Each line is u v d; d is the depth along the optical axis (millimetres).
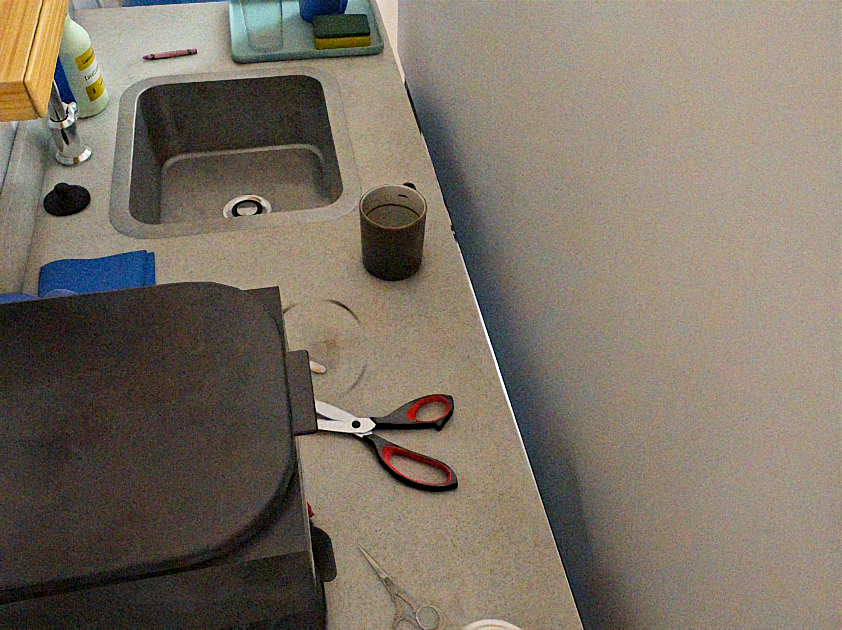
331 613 665
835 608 402
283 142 1304
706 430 512
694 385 520
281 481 392
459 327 887
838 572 396
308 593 434
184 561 366
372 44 1277
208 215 1188
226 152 1291
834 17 350
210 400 421
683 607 580
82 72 1066
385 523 723
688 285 512
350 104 1170
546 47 719
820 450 398
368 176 1059
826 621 410
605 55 594
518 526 727
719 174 458
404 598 673
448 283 932
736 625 505
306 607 452
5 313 455
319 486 745
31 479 385
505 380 1027
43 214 979
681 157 500
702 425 516
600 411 698
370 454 771
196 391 425
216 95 1213
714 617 533
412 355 856
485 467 767
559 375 801
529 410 930
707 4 449
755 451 457
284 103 1249
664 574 606
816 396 395
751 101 419
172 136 1249
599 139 625
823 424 393
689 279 509
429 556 703
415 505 736
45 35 427
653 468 601
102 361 435
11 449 396
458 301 913
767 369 435
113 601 386
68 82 1065
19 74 392
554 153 733
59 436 402
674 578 589
